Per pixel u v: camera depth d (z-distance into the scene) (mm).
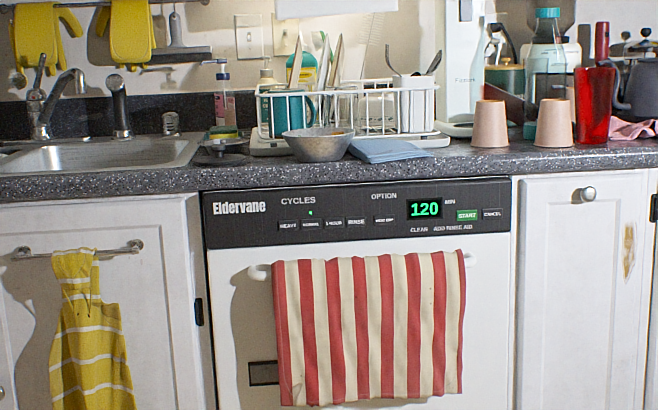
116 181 1354
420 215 1420
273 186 1433
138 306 1444
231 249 1417
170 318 1448
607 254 1495
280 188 1411
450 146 1528
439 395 1430
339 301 1374
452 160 1397
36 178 1352
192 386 1485
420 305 1388
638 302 1540
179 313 1447
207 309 1471
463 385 1517
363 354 1402
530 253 1475
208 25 1914
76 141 1821
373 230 1421
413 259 1383
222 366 1467
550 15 1503
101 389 1421
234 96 1941
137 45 1836
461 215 1424
